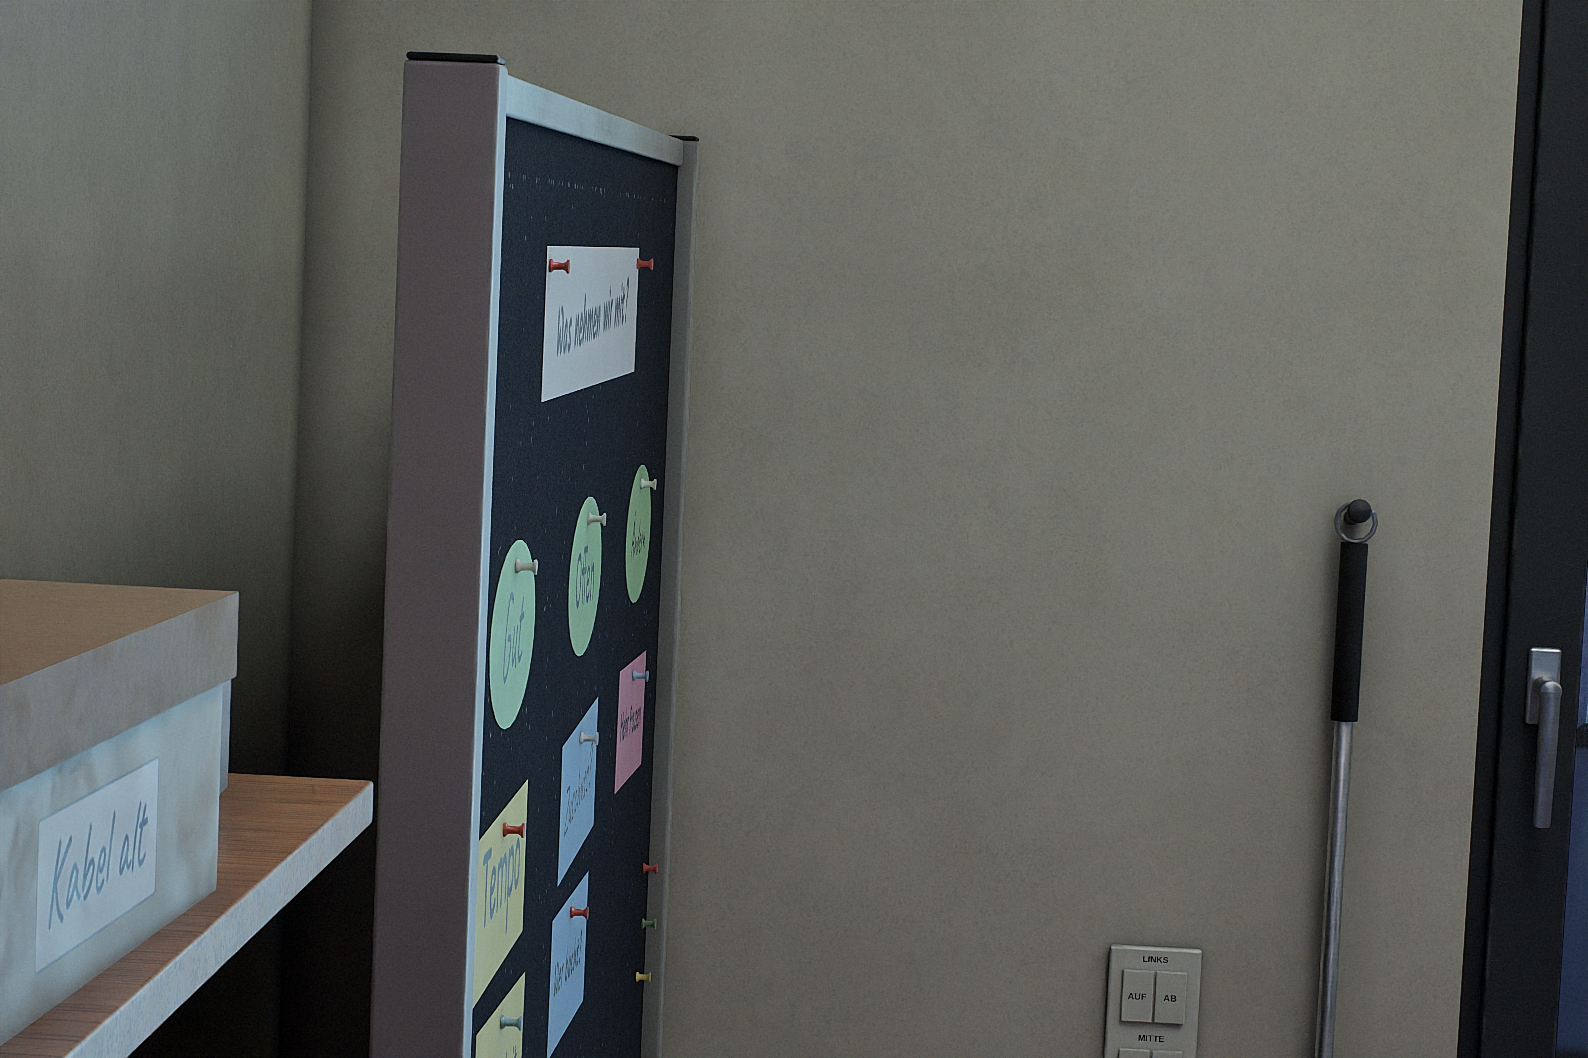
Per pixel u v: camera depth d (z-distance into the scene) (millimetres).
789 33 2950
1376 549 2960
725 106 2958
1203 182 2942
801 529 2985
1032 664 2984
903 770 2998
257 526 2842
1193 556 2969
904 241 2960
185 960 1277
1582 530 3126
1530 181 3124
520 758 2054
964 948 3008
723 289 2971
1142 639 2977
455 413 1734
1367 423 2952
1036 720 2988
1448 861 2979
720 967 3021
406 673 1746
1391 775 2976
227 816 1564
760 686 2998
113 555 2356
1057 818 2994
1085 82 2940
